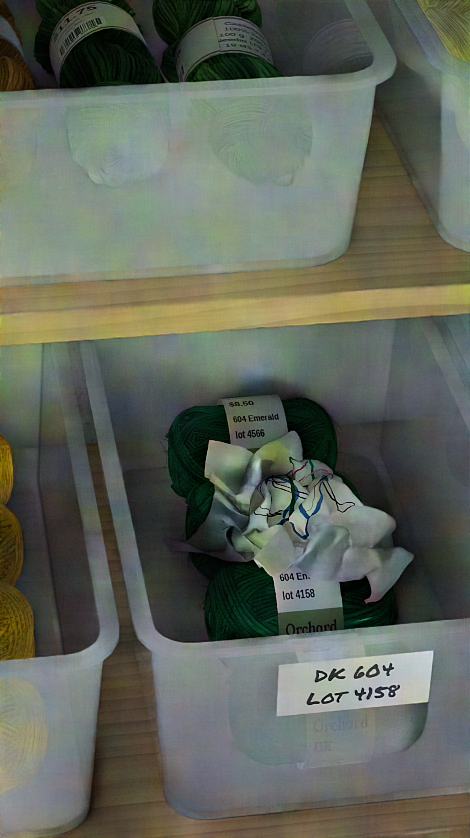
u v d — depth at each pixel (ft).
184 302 3.331
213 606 4.370
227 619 4.330
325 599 4.330
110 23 3.756
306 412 4.886
